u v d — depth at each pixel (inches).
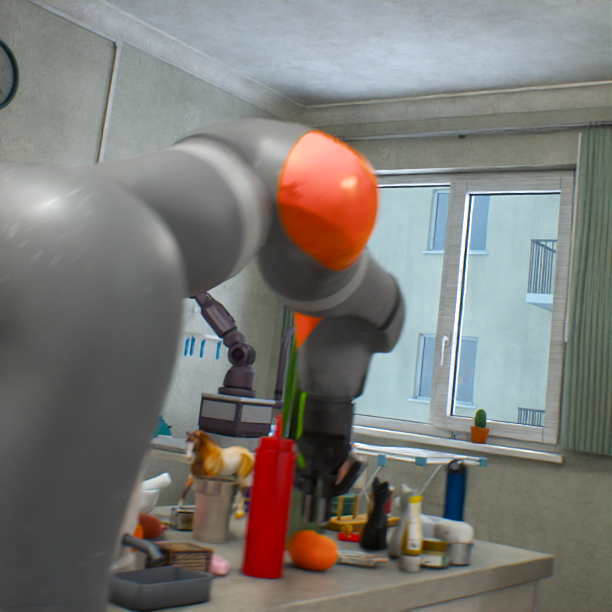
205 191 33.03
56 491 24.08
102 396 24.48
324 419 54.27
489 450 163.91
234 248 33.82
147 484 65.22
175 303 26.45
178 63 173.71
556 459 157.26
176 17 159.08
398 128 190.23
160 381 26.06
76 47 155.20
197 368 177.63
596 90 167.20
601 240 160.01
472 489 165.77
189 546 48.98
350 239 41.15
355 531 71.09
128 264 25.16
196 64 176.94
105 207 25.70
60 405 24.07
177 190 32.56
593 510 153.83
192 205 32.65
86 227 25.04
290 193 39.84
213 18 157.57
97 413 24.45
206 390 179.56
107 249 24.96
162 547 47.80
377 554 58.26
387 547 64.44
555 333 166.57
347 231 40.66
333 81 182.24
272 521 50.44
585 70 160.93
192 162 33.65
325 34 158.72
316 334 54.35
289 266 45.66
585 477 155.64
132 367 24.98
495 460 164.60
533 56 157.44
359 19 150.66
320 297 47.58
